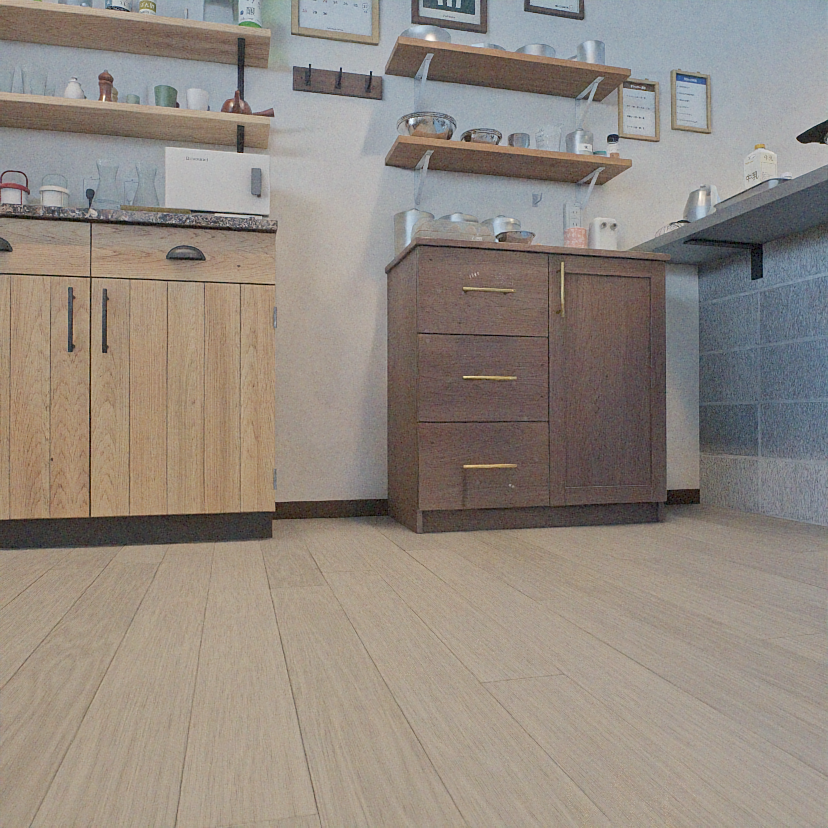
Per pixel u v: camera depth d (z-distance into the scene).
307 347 2.415
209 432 1.918
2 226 1.792
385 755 0.710
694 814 0.599
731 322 2.617
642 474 2.261
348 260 2.453
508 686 0.894
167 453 1.891
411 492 2.144
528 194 2.626
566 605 1.280
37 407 1.810
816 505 2.228
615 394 2.239
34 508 1.806
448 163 2.466
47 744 0.729
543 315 2.170
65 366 1.828
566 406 2.195
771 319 2.419
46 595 1.349
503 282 2.137
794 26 2.942
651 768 0.680
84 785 0.646
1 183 2.093
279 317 2.391
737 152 2.861
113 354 1.858
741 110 2.869
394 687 0.891
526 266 2.157
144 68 2.287
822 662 0.970
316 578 1.503
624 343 2.248
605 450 2.228
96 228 1.849
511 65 2.424
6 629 1.128
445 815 0.601
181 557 1.727
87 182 2.232
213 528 1.976
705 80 2.817
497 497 2.127
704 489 2.769
